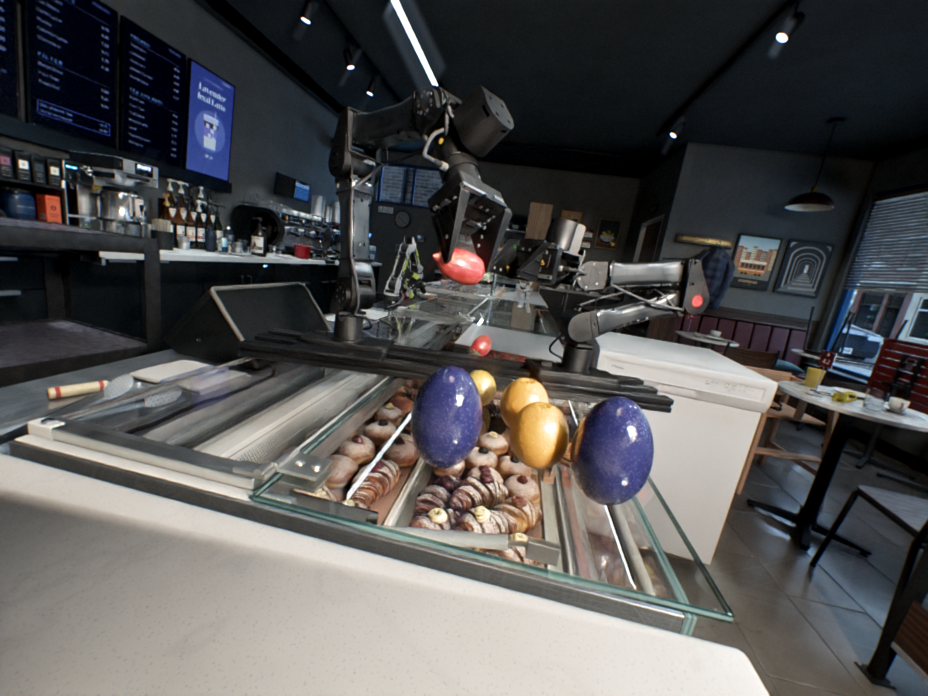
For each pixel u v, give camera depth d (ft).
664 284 2.690
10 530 0.998
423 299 9.608
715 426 4.751
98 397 2.124
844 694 3.798
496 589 1.040
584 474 1.386
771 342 14.366
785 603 4.873
